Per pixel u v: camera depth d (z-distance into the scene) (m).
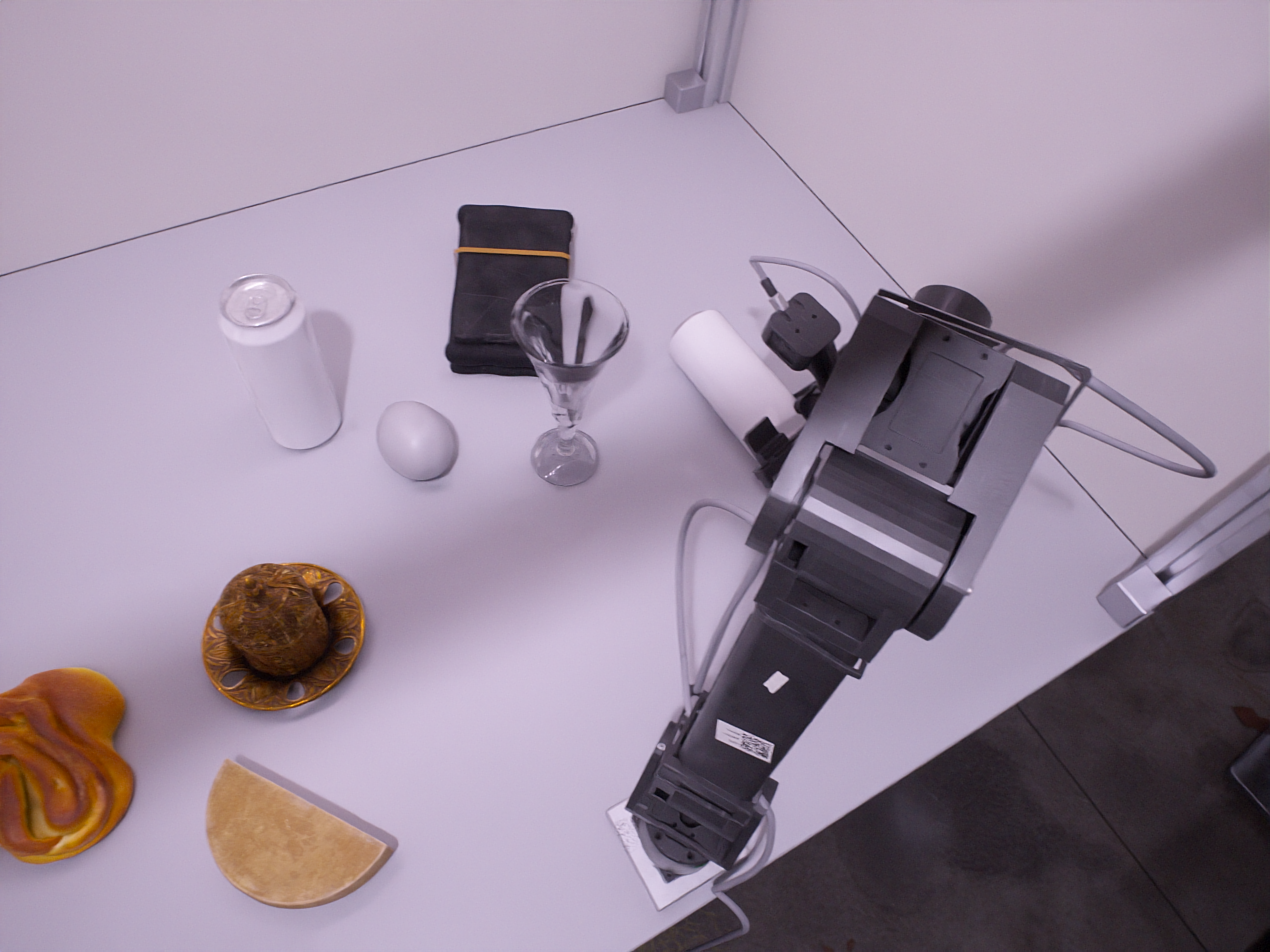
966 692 0.729
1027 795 1.608
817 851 1.516
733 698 0.444
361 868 0.583
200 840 0.607
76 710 0.606
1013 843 1.558
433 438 0.739
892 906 1.481
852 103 0.933
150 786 0.622
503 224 0.893
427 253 0.928
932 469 0.359
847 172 0.983
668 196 1.018
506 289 0.845
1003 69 0.753
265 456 0.776
